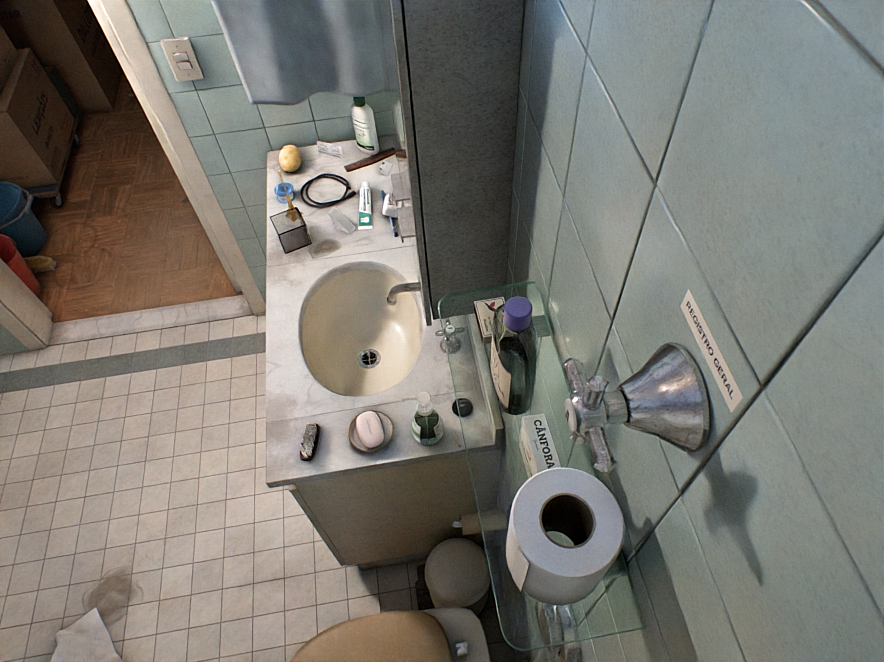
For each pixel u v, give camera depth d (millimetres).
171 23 1613
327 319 1723
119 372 2500
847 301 243
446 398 1428
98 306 2698
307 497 1448
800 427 285
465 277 985
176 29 1627
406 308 1709
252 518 2139
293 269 1669
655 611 528
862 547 256
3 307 2349
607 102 458
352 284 1734
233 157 1975
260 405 2390
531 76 659
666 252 398
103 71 3448
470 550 1778
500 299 738
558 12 538
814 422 275
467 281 994
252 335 2580
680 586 463
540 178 688
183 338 2584
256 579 2023
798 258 268
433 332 1535
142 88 1752
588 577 479
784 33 255
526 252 822
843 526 266
